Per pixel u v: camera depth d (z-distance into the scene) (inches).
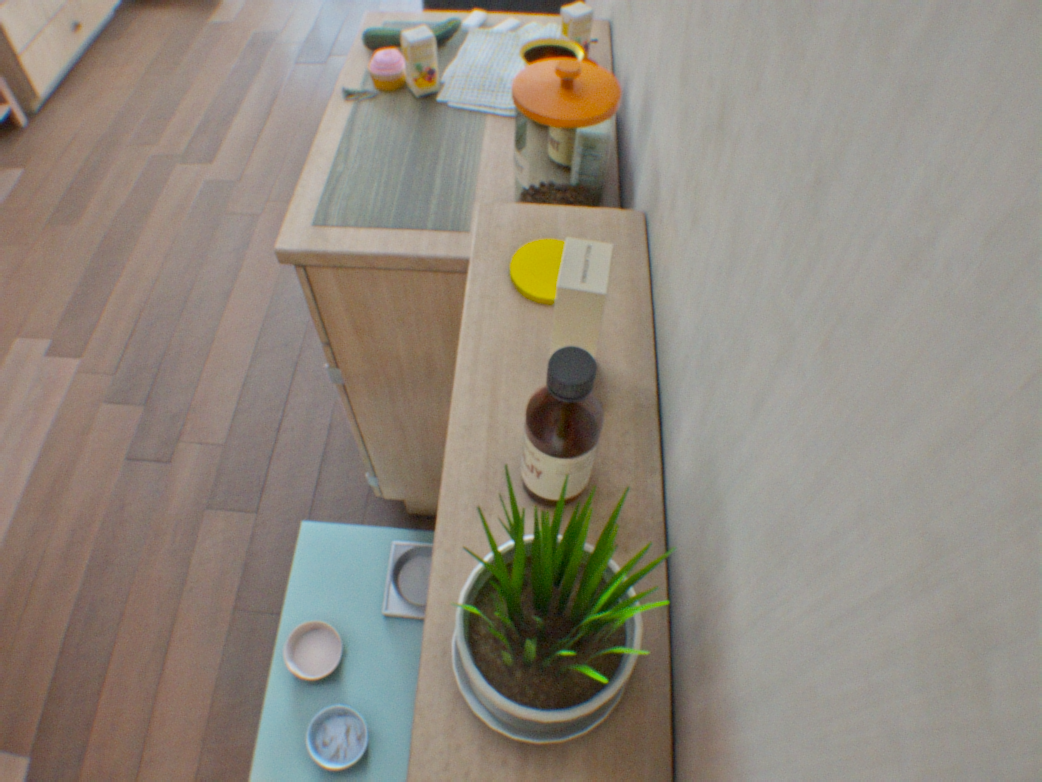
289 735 52.27
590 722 17.09
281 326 74.44
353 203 36.04
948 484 6.80
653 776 16.91
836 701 8.85
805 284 11.11
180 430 67.26
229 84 99.99
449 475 21.53
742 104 14.97
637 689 18.12
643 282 25.93
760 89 13.68
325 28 108.71
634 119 32.97
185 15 112.76
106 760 50.51
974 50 6.36
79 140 93.31
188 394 69.58
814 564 10.07
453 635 18.87
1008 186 5.92
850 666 8.58
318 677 53.42
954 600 6.49
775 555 11.73
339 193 36.47
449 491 21.23
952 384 6.85
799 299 11.36
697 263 18.87
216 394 69.61
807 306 11.00
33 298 76.71
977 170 6.43
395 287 36.24
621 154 37.73
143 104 97.72
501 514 20.85
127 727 52.04
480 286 25.71
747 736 12.16
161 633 56.41
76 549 60.21
